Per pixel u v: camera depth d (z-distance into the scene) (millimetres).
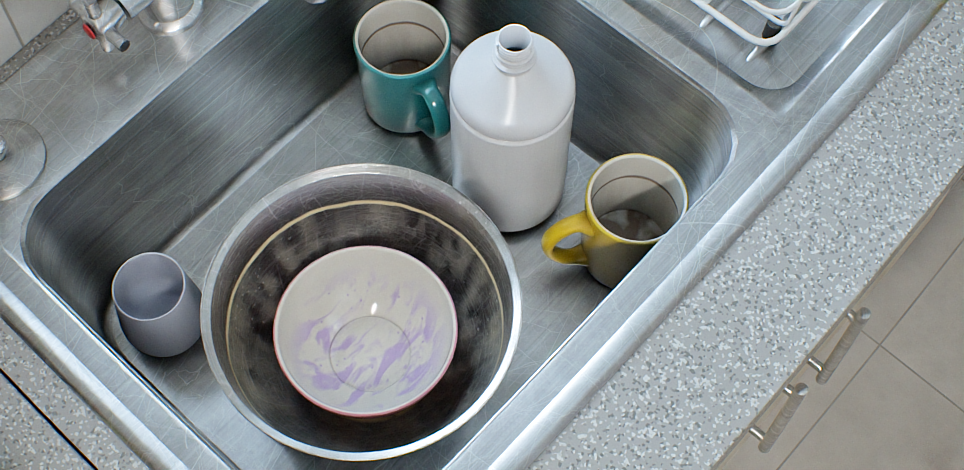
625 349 923
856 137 997
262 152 1184
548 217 1161
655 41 1032
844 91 1010
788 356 924
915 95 1013
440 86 1151
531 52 980
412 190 1065
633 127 1116
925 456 1824
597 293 1130
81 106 1012
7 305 941
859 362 1885
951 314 1914
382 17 1156
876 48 1028
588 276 1137
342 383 1083
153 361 1108
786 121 1000
